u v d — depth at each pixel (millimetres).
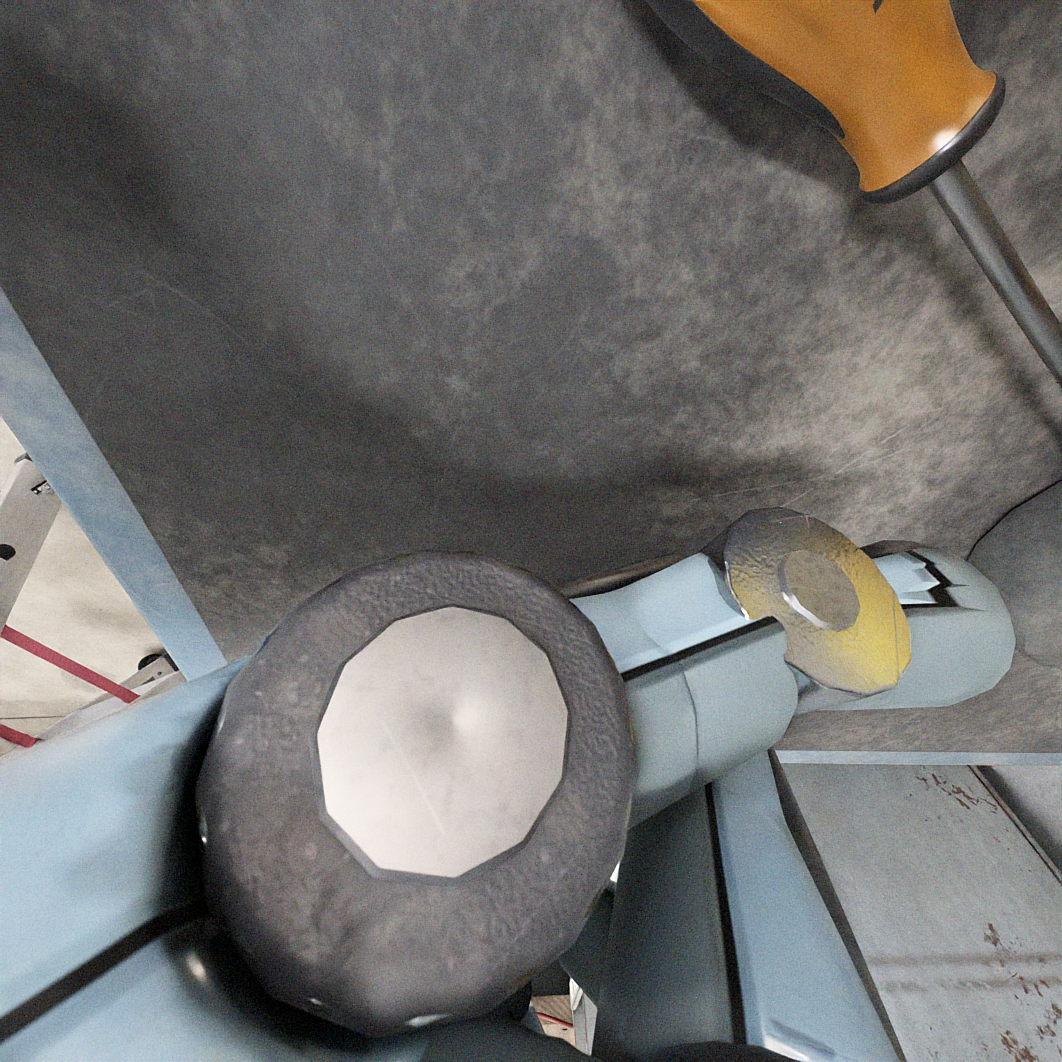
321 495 139
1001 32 89
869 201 87
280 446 129
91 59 85
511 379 121
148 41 84
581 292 110
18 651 1598
